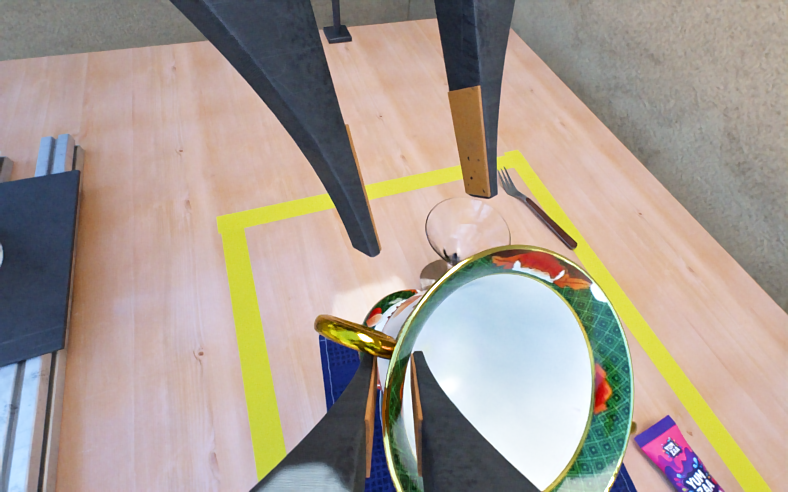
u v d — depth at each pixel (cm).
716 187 76.4
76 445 38.9
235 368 44.7
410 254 56.1
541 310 15.4
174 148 63.1
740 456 44.9
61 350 42.8
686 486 40.2
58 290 43.2
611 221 63.9
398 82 79.9
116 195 56.7
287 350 46.5
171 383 43.1
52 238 46.7
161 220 55.0
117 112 66.4
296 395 43.7
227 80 74.5
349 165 9.9
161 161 61.2
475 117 12.6
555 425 14.9
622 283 57.0
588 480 13.1
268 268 52.4
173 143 63.7
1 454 34.7
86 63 73.0
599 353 14.3
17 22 128.0
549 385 16.0
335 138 9.5
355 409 9.0
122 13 137.4
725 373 50.6
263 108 70.9
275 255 53.7
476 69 11.8
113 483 37.5
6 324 40.5
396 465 10.2
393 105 75.4
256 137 66.5
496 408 17.6
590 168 70.8
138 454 39.0
